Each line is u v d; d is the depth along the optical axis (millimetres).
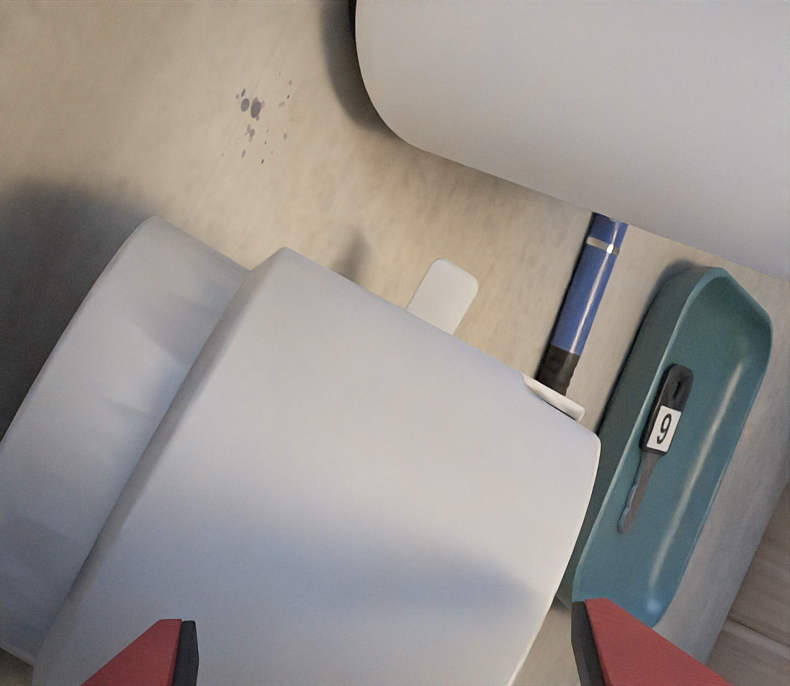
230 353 242
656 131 298
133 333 243
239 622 236
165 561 234
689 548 584
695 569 639
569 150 313
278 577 237
